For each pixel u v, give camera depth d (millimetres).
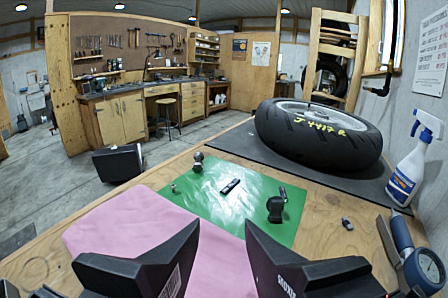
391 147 492
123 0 3538
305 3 3628
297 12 4526
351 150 334
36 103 3191
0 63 1878
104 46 1876
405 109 406
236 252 197
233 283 164
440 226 153
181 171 383
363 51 1051
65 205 1235
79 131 2033
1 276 82
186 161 422
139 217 242
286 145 417
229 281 166
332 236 231
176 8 5013
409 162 247
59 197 1308
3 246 603
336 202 303
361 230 234
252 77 4011
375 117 736
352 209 282
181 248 76
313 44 1287
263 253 75
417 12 225
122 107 2000
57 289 117
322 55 2035
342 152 340
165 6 4686
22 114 2975
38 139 2591
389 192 299
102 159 1376
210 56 3946
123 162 1477
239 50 3866
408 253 145
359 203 297
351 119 529
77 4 2789
